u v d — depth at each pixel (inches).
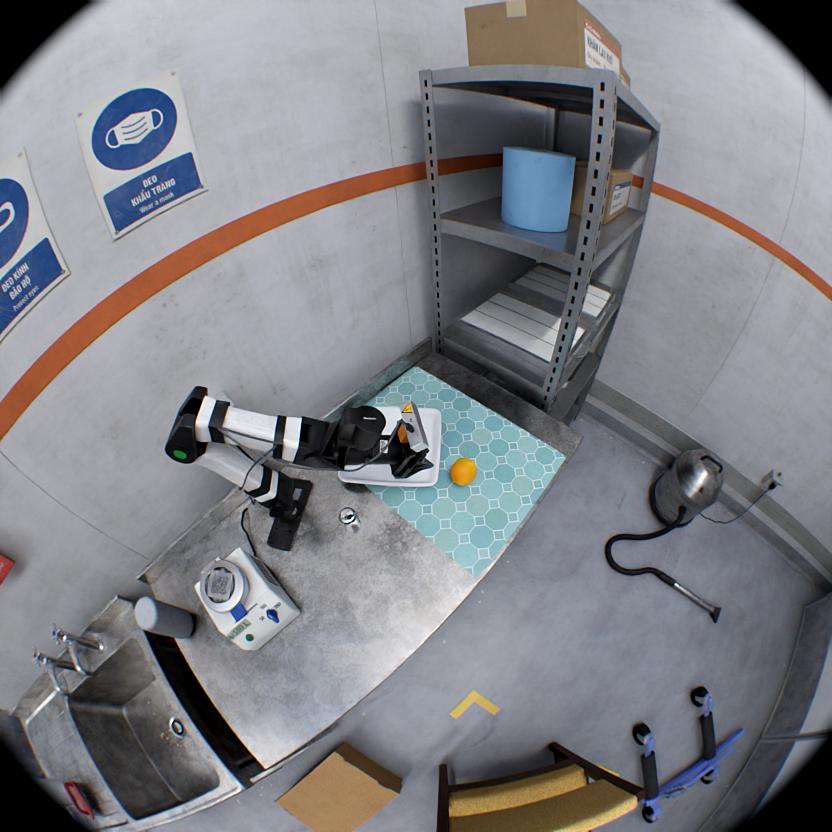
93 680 16.59
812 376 26.54
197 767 17.59
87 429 17.75
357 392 37.92
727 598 42.33
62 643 17.32
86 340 15.23
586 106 29.56
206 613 24.03
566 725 35.74
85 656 17.55
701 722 24.51
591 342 38.86
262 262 24.21
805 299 22.60
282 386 33.13
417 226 34.92
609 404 71.29
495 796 20.14
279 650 22.27
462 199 37.47
